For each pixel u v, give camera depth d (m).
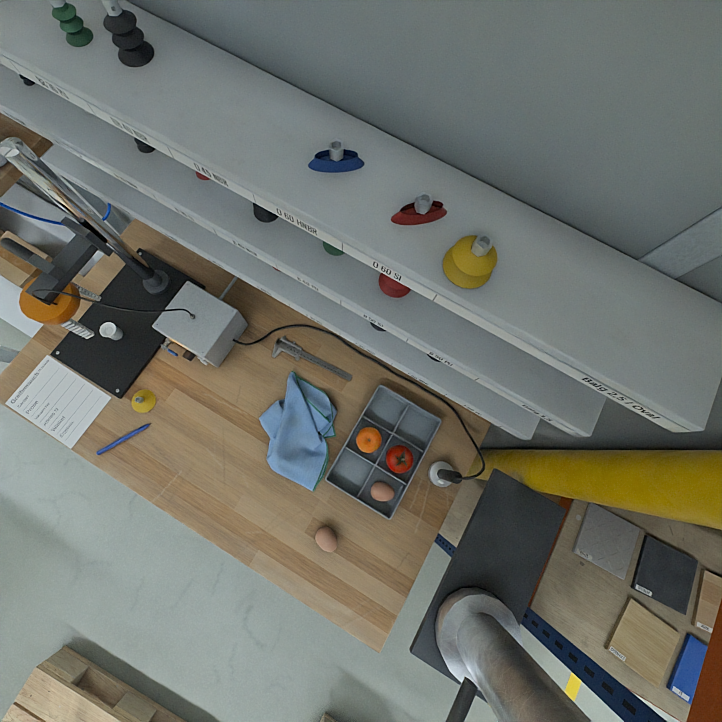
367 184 0.352
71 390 0.847
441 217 0.345
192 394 0.856
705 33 0.203
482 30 0.256
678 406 0.310
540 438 0.965
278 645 1.430
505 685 0.463
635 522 0.776
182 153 0.367
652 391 0.312
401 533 0.799
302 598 0.762
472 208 0.350
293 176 0.351
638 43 0.220
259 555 0.779
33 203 1.676
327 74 0.351
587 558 0.749
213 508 0.798
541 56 0.251
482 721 1.394
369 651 1.436
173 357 0.875
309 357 0.883
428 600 1.487
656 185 0.283
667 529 0.775
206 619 1.443
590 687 0.527
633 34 0.218
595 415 0.449
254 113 0.367
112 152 0.514
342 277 0.481
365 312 0.479
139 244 0.943
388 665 1.427
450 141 0.344
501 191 0.362
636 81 0.236
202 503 0.799
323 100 0.381
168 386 0.858
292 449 0.817
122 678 1.386
